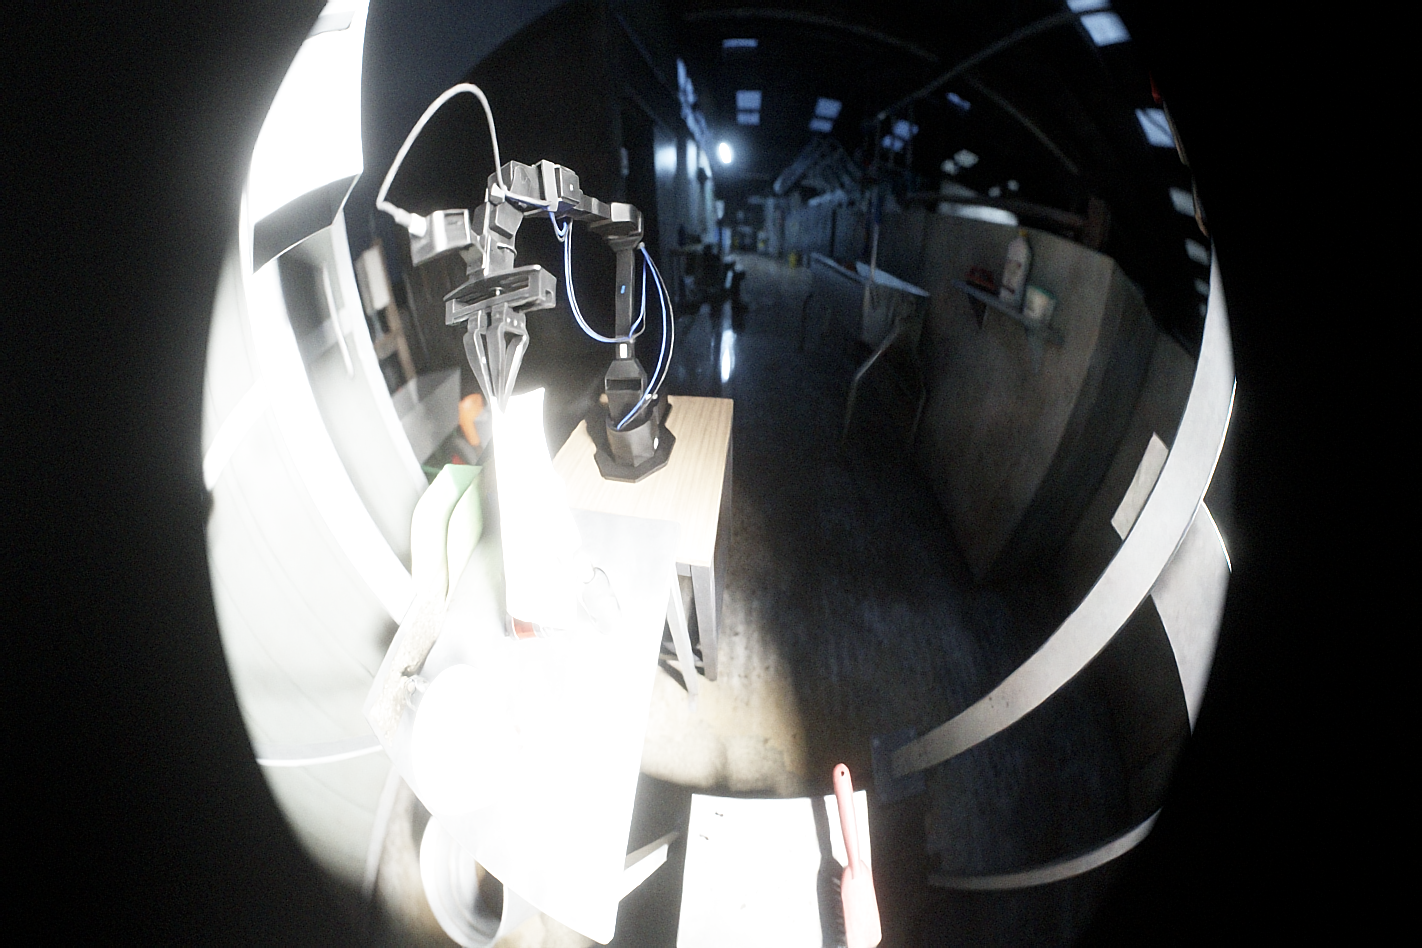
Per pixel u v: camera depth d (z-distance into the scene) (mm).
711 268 5893
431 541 327
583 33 1305
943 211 5394
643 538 405
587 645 289
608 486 597
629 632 305
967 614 830
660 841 352
